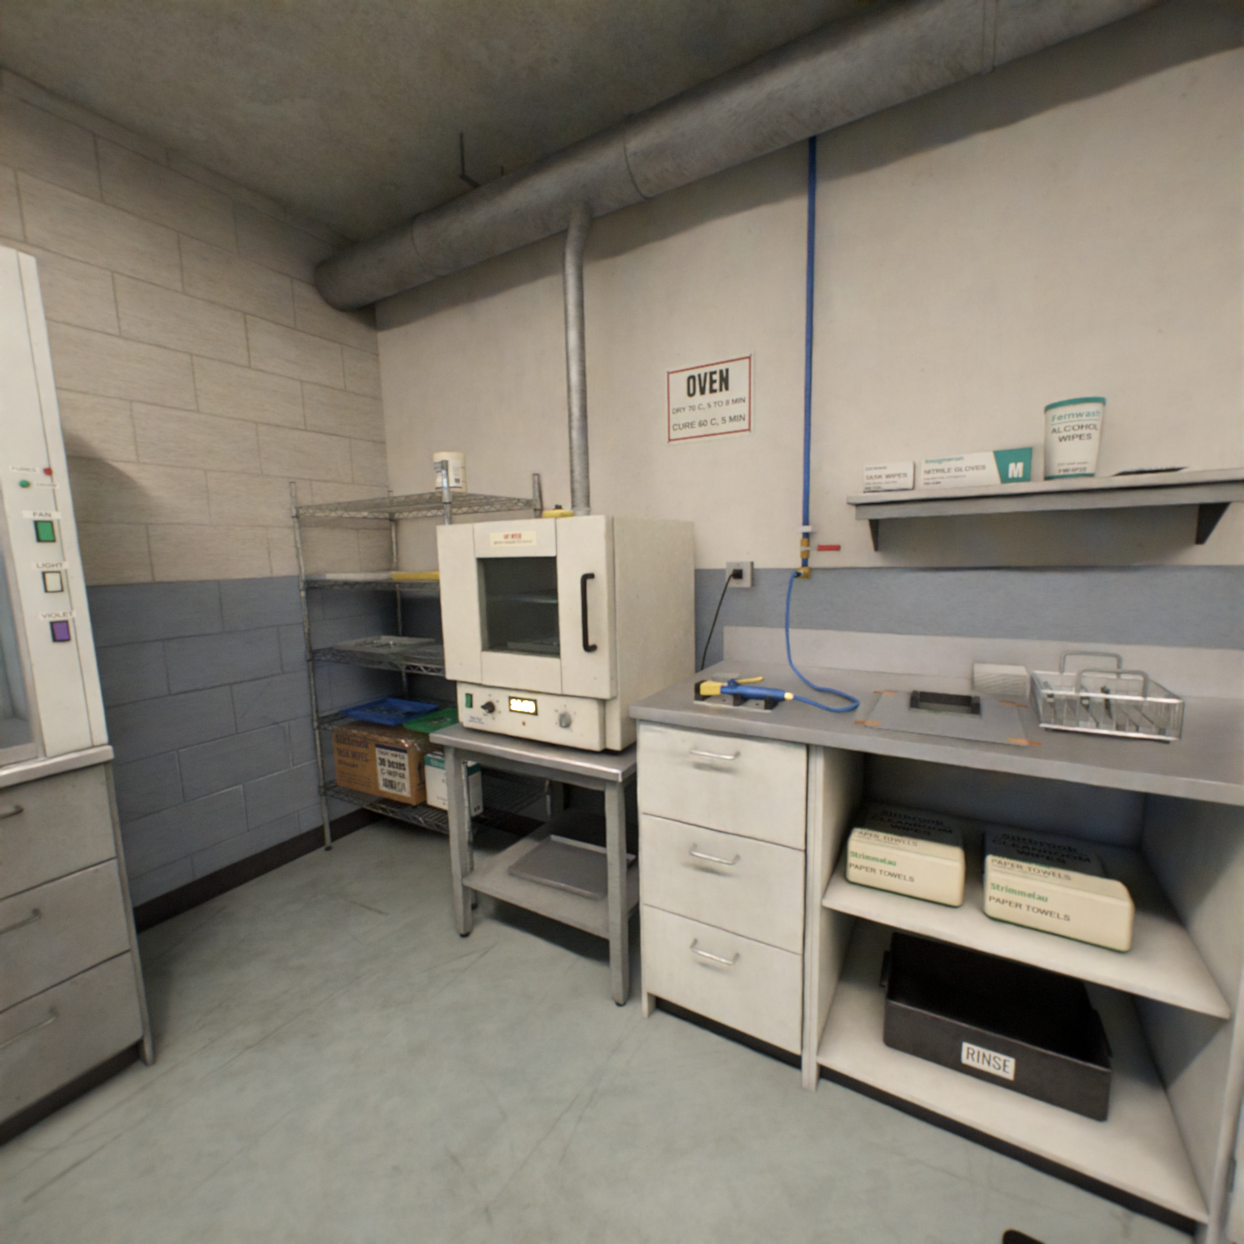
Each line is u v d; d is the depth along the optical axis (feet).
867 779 6.001
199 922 6.839
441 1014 5.374
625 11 5.026
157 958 6.234
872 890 4.423
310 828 8.401
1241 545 4.419
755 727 4.247
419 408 8.693
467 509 8.458
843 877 4.606
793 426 5.980
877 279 5.425
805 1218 3.667
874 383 5.549
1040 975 4.732
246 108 5.995
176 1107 4.523
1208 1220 3.342
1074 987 4.628
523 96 5.930
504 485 8.045
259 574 7.625
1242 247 4.219
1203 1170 3.442
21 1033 4.069
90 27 5.048
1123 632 4.841
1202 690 4.586
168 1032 5.248
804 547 5.791
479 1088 4.618
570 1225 3.662
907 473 4.969
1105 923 3.682
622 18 5.091
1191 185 4.310
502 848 8.382
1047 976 4.707
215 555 7.168
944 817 5.571
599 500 7.289
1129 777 3.175
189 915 6.980
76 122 5.889
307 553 8.167
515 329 7.611
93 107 5.931
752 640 6.428
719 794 4.529
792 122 4.893
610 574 4.952
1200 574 4.556
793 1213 3.696
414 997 5.590
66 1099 4.563
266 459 7.632
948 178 5.052
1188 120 4.275
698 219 6.205
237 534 7.373
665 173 5.509
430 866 7.945
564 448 7.457
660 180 5.590
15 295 3.972
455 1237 3.613
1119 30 4.399
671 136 5.260
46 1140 4.289
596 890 6.012
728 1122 4.293
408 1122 4.355
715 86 4.995
